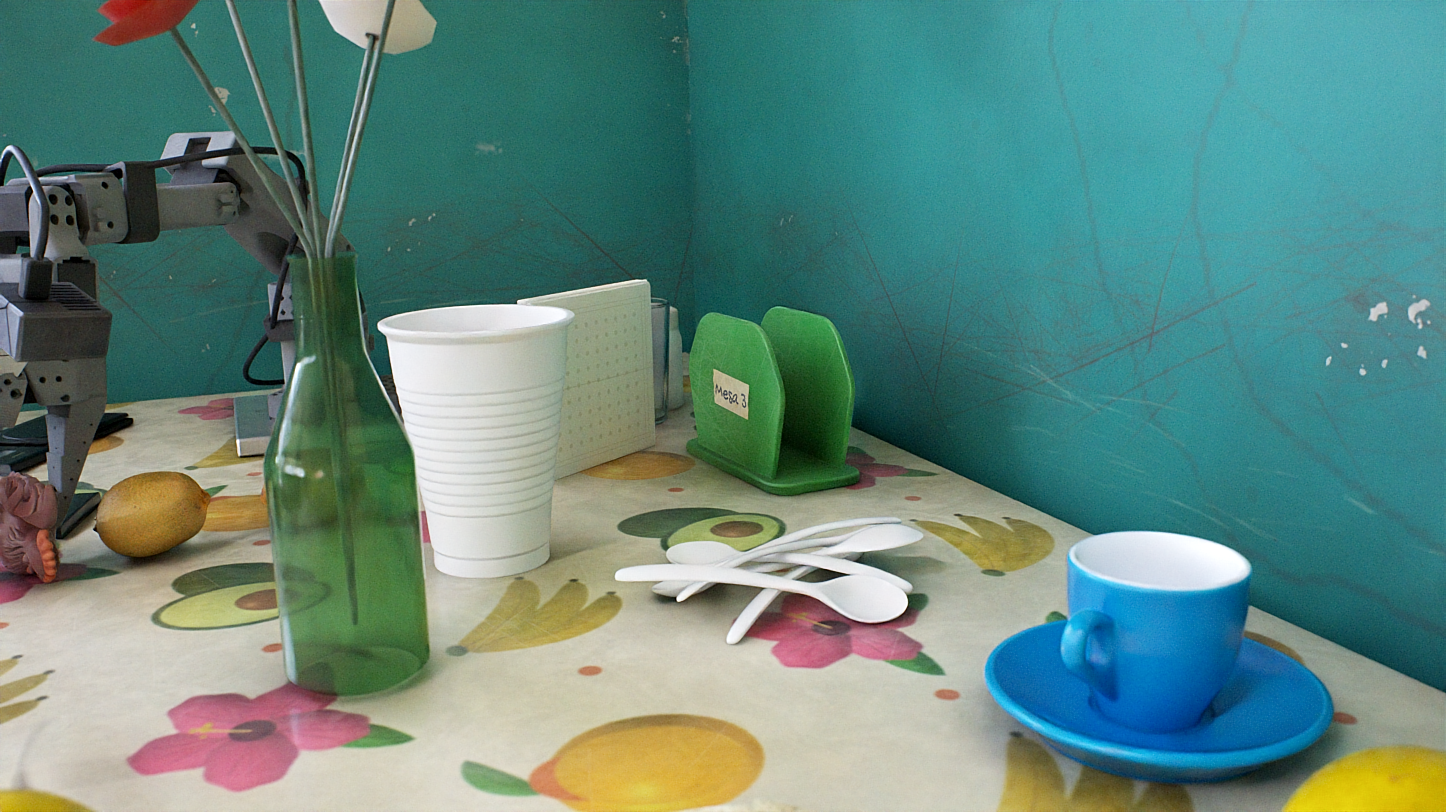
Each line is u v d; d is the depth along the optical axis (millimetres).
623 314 817
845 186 931
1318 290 525
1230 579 433
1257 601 575
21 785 419
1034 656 473
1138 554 458
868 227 903
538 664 509
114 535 629
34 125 1036
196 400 1048
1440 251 468
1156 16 601
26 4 1016
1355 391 512
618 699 476
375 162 1138
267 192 774
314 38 1099
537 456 604
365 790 413
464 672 503
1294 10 521
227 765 431
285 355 863
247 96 1089
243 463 838
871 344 917
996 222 748
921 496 728
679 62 1218
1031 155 708
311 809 401
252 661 517
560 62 1178
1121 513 663
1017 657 469
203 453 868
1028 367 732
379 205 1146
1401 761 293
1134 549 458
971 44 754
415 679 497
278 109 1100
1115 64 633
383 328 586
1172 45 593
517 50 1162
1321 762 415
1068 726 419
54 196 614
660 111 1221
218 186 724
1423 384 480
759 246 1099
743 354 760
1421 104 469
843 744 437
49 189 612
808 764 424
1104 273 658
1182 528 619
